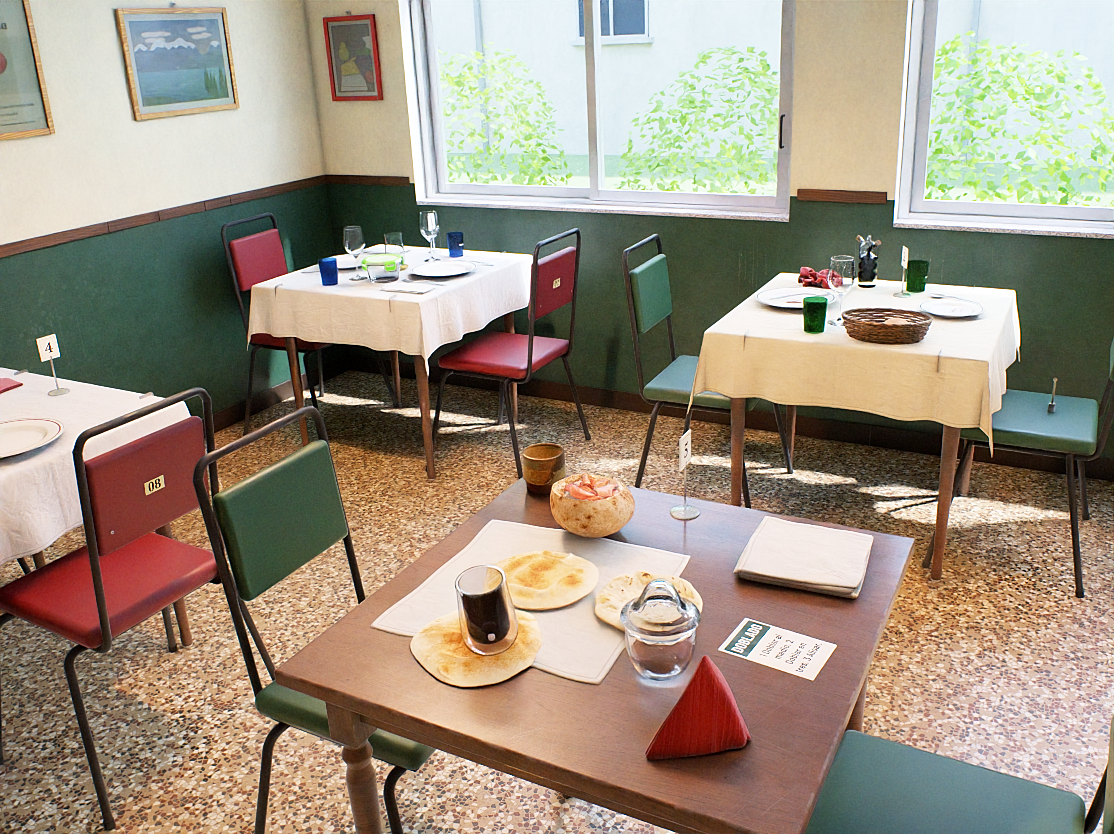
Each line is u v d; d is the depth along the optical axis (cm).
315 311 375.8
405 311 355.7
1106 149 739.7
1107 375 349.3
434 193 473.5
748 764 124.5
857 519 341.9
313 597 309.5
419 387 373.8
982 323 297.8
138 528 212.7
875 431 397.0
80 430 246.3
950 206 368.0
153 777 234.7
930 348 277.4
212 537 181.6
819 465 385.1
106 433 243.7
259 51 440.1
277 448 426.0
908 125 361.4
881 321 294.9
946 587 298.3
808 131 371.1
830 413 404.4
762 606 158.4
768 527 178.4
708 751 126.3
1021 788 155.9
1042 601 288.5
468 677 143.0
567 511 176.9
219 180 430.0
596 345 447.0
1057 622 278.0
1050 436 286.9
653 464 393.1
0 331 350.0
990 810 151.9
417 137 461.6
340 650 152.1
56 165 360.7
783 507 353.0
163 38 393.3
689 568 170.7
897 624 281.3
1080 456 286.3
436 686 142.6
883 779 159.6
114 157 381.9
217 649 284.6
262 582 189.1
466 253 427.8
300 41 461.6
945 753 230.5
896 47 346.8
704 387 308.0
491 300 394.2
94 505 201.3
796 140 374.3
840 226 377.2
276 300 384.4
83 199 372.5
